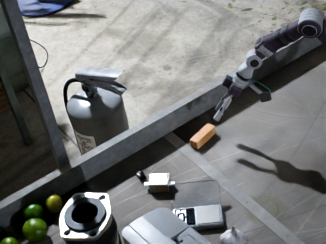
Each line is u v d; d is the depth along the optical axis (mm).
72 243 1401
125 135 1684
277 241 1430
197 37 3415
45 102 1486
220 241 1417
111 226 1420
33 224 1496
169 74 3184
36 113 3081
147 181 1635
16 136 2963
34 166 2782
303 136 1687
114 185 1640
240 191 1563
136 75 3216
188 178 1624
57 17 3796
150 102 3026
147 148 1734
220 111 1638
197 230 1487
